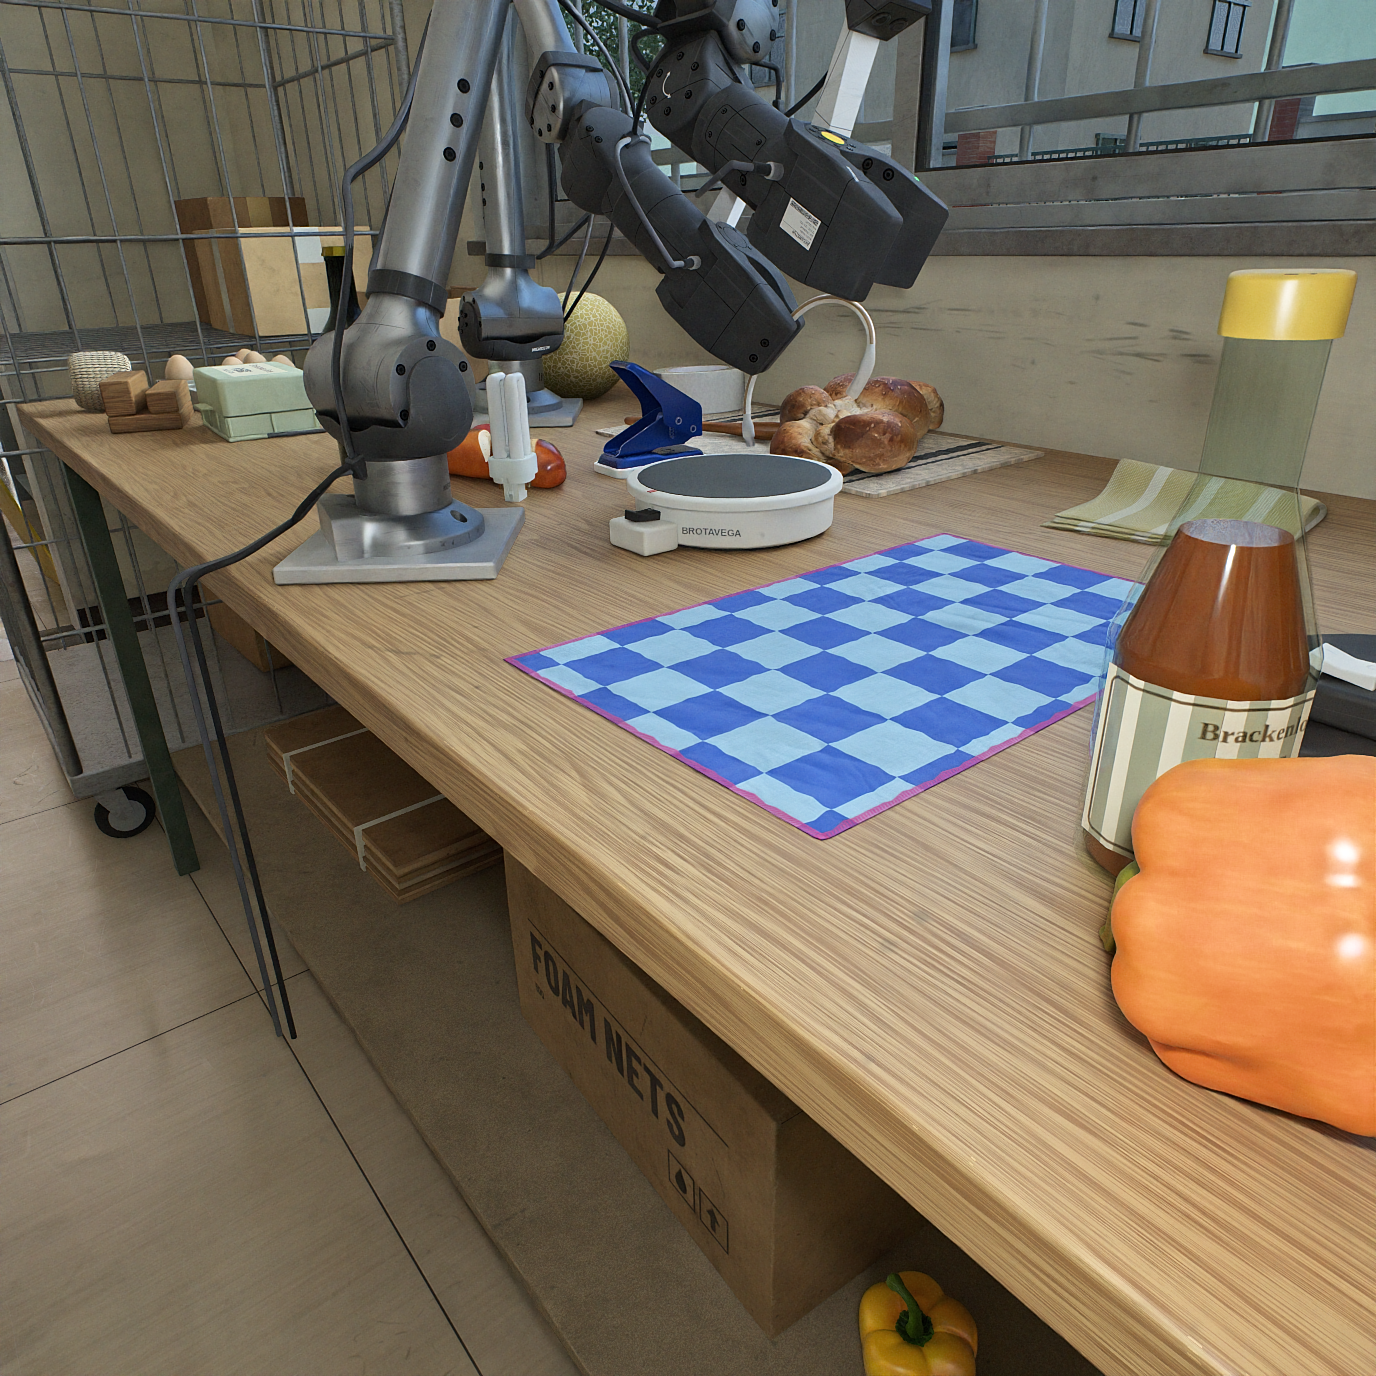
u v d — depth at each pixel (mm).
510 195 1097
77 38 2340
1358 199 806
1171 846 235
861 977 294
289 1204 1133
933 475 870
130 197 2501
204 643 2283
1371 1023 201
